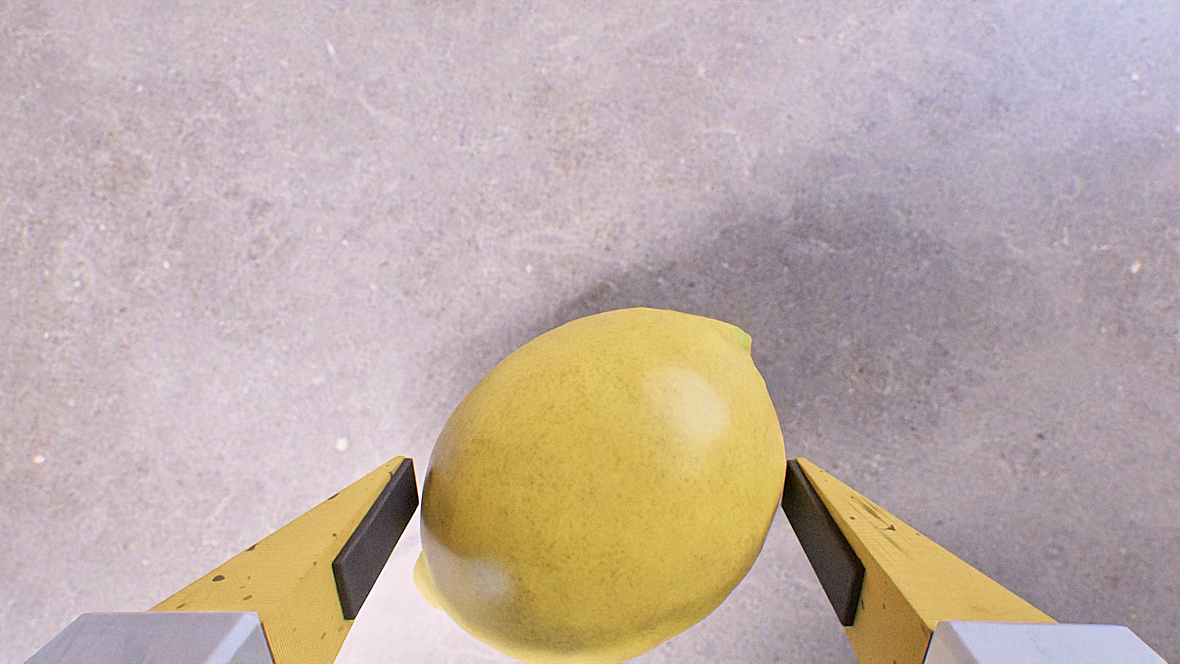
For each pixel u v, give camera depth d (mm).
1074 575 153
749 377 105
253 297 159
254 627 64
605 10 161
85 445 158
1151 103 158
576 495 86
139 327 159
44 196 161
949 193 157
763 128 159
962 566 77
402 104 161
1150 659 58
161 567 156
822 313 157
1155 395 155
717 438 91
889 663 75
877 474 155
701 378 96
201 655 59
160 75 162
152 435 158
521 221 159
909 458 155
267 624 68
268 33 162
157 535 157
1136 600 153
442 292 158
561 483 87
